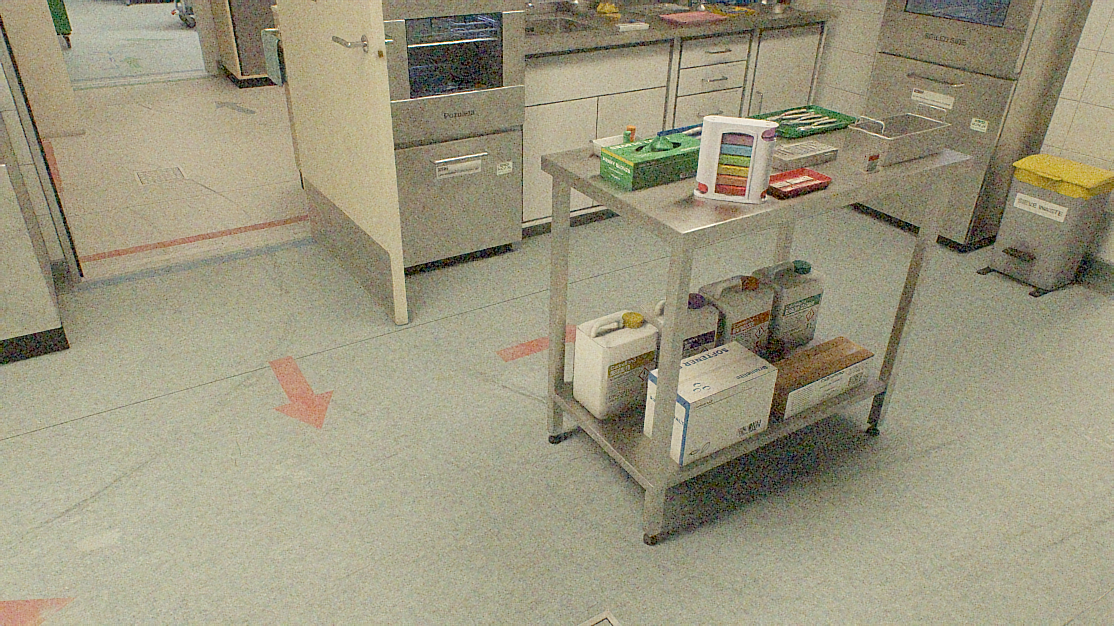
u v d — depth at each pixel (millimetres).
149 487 2190
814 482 2262
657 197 1732
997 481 2287
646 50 3548
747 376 2015
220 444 2353
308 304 3097
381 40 2466
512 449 2357
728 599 1895
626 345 2082
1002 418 2550
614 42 3361
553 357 2228
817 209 1766
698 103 3851
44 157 3007
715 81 3793
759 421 2109
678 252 1629
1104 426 2528
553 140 3486
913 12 3483
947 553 2043
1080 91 3280
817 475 2288
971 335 2999
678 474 1981
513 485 2221
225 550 1997
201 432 2400
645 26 3476
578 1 3823
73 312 3006
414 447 2356
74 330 2894
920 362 2827
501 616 1838
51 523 2070
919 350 2897
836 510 2166
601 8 3845
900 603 1900
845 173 1891
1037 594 1938
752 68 3938
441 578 1930
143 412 2481
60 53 4635
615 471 2282
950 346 2927
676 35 3522
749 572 1969
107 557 1974
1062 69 3313
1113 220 3293
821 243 3707
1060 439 2464
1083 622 1872
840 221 3943
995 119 3314
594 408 2166
